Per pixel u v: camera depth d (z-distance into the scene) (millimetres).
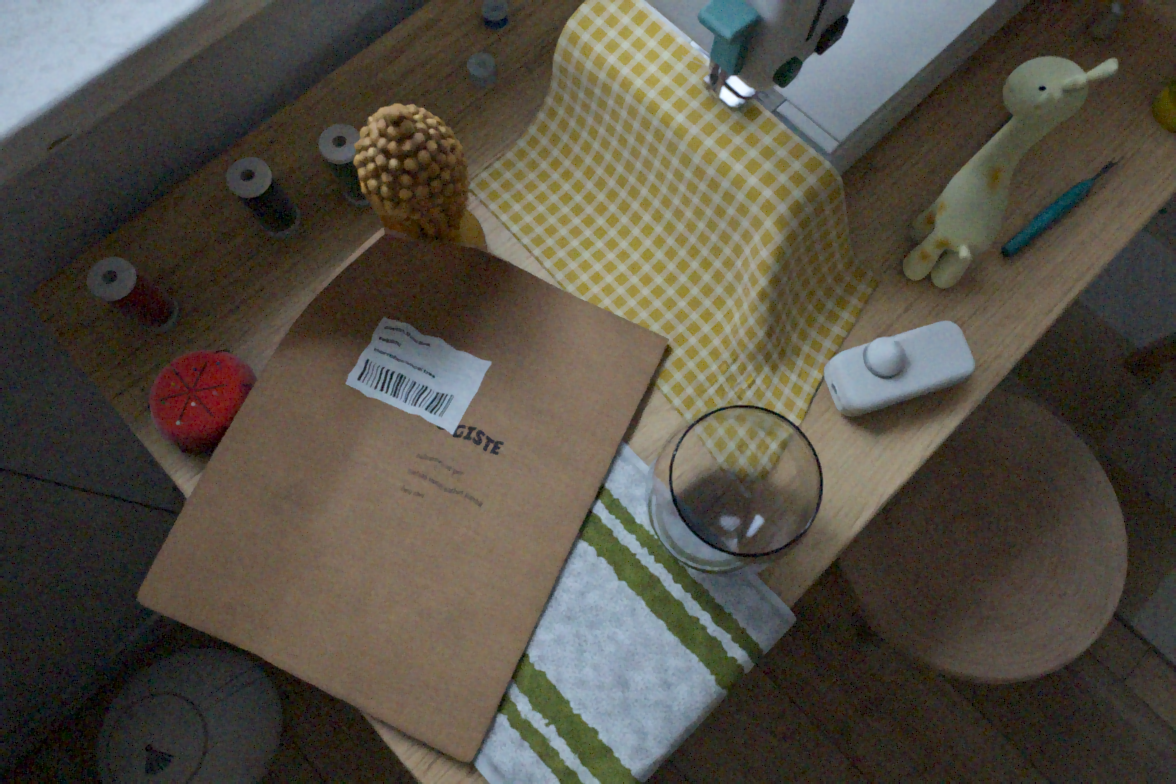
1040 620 714
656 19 448
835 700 1112
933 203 479
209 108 524
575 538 441
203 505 426
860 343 482
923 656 704
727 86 438
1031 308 490
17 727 1025
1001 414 772
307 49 548
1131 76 543
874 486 456
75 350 477
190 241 499
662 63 445
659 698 416
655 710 414
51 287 489
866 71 452
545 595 428
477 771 410
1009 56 547
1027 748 1096
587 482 446
